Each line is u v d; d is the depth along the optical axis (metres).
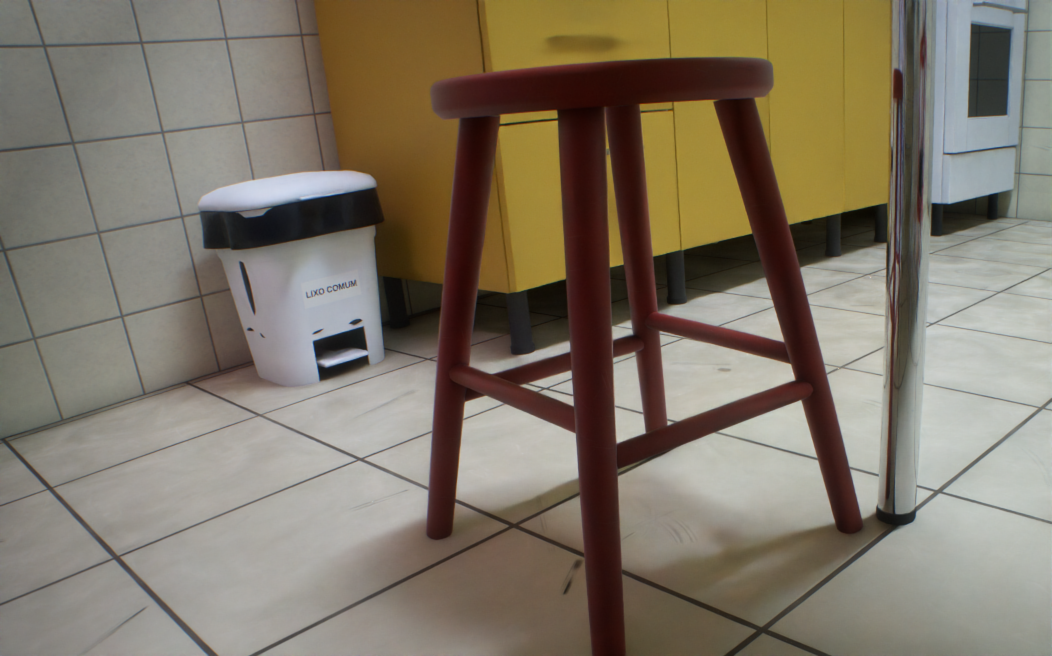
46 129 1.250
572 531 0.913
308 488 1.052
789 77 1.823
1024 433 1.095
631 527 0.915
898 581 0.792
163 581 0.855
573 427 0.679
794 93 1.851
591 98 0.589
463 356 0.822
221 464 1.145
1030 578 0.782
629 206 0.875
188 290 1.496
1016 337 1.493
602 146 0.621
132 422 1.344
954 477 0.986
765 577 0.811
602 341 0.646
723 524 0.911
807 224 2.750
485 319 1.795
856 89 2.029
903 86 0.704
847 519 0.871
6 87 1.196
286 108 1.538
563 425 0.690
